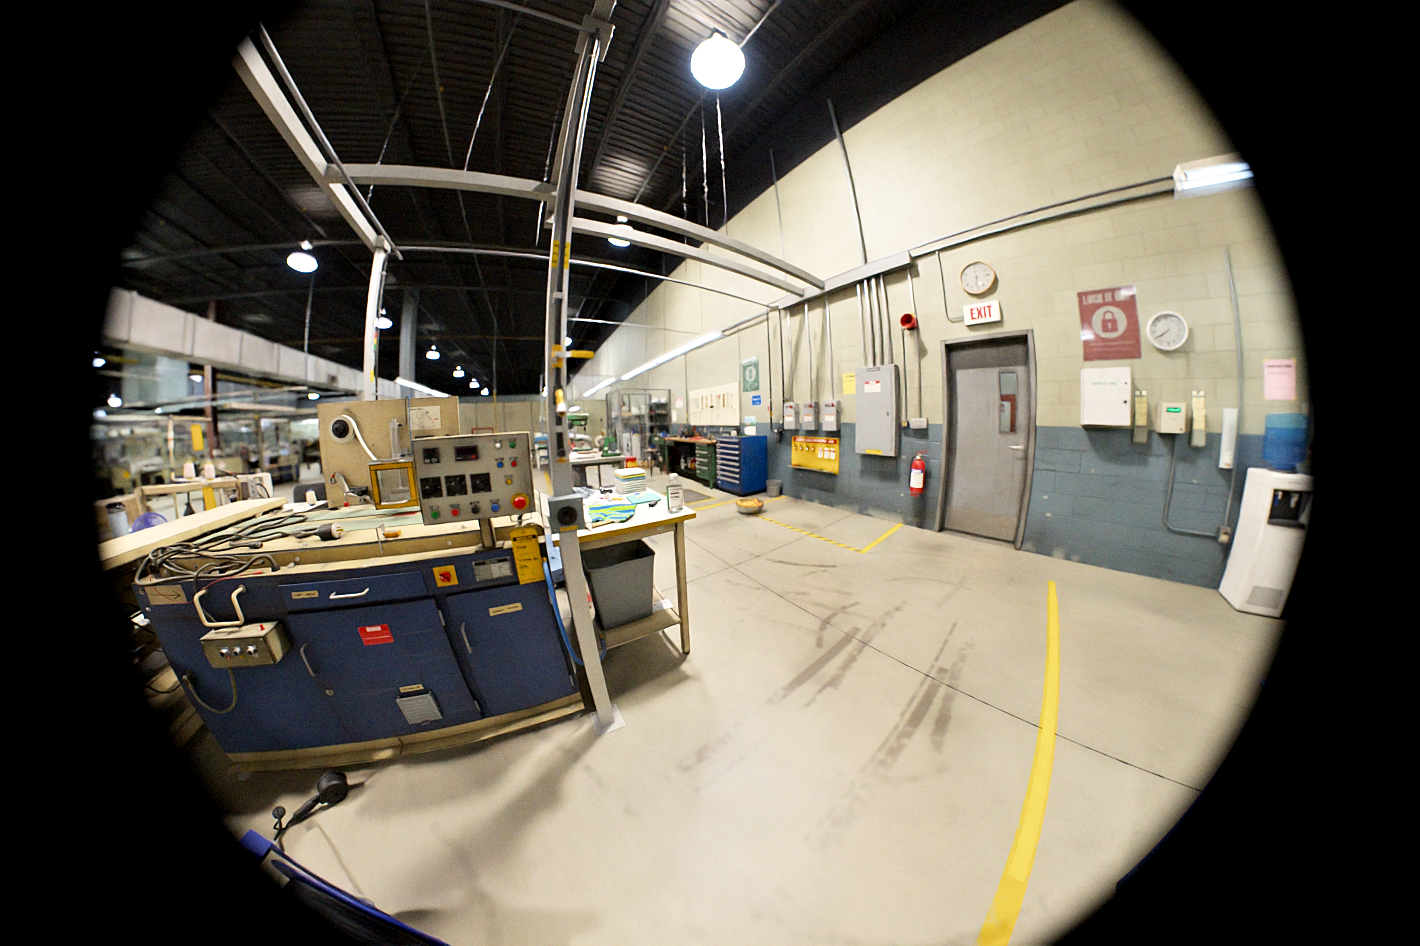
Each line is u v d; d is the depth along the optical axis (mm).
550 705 934
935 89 1710
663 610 1452
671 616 1400
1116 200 875
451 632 748
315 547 539
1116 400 1175
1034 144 1234
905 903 244
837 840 459
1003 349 2066
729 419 5711
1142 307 955
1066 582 1312
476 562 797
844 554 2453
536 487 5542
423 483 675
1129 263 958
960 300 2240
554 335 751
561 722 916
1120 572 1151
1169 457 900
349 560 602
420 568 695
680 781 709
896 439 2960
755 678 1203
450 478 720
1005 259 1795
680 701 1081
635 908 309
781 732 893
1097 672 632
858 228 2957
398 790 441
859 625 1497
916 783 568
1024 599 1317
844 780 650
